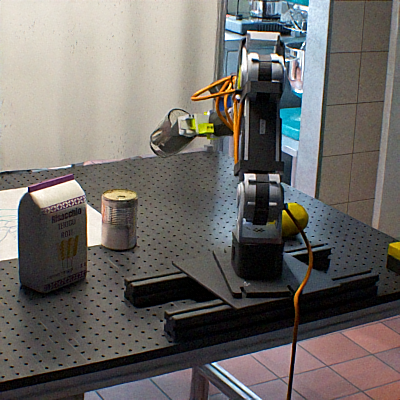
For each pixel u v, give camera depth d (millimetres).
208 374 2890
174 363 1665
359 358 3440
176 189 2417
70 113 2527
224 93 1868
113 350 1603
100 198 2326
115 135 2613
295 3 4013
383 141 3700
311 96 3666
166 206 2294
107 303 1775
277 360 3406
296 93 4173
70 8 2432
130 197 2013
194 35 2648
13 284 1830
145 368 1643
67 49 2462
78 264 1848
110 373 1597
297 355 3447
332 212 2310
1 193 2325
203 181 2488
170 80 2640
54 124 2506
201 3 2631
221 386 2825
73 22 2452
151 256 1999
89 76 2533
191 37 2641
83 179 2458
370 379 3294
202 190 2419
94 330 1669
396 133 3693
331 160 3725
